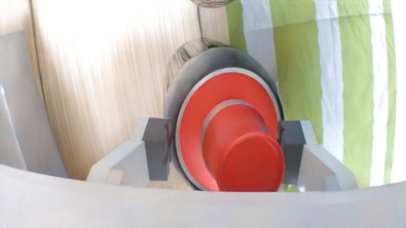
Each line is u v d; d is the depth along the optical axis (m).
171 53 0.249
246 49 0.253
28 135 0.202
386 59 0.273
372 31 0.265
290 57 0.259
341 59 0.265
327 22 0.257
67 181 0.092
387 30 0.267
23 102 0.205
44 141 0.229
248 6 0.247
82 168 0.259
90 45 0.240
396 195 0.076
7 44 0.191
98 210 0.082
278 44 0.256
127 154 0.115
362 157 0.291
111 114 0.253
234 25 0.248
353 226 0.072
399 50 0.275
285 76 0.262
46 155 0.226
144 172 0.126
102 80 0.246
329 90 0.270
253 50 0.254
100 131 0.255
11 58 0.195
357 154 0.290
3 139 0.242
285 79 0.263
